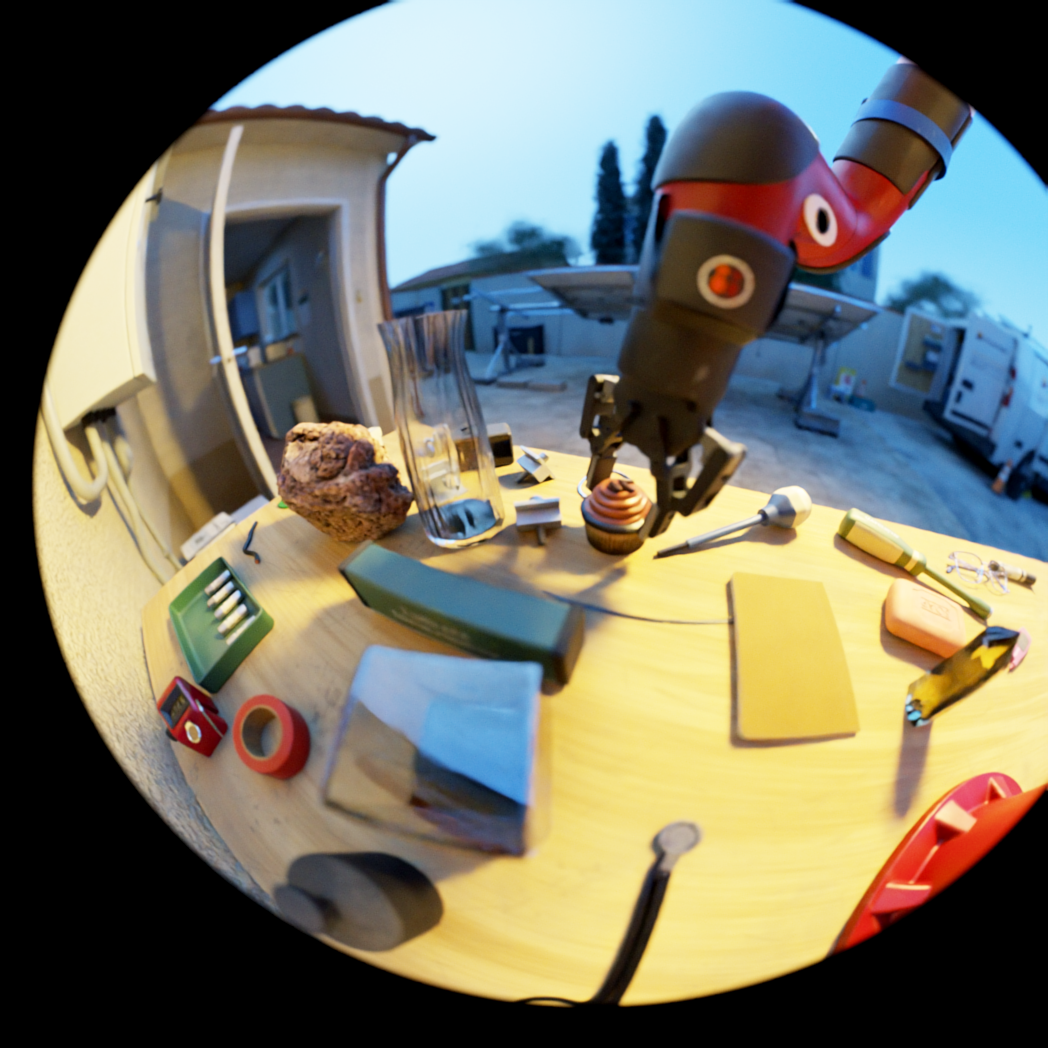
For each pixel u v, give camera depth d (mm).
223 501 1138
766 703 142
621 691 164
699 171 96
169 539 408
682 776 115
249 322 2440
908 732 98
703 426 186
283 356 2277
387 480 247
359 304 1718
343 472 212
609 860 74
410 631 191
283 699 118
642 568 254
